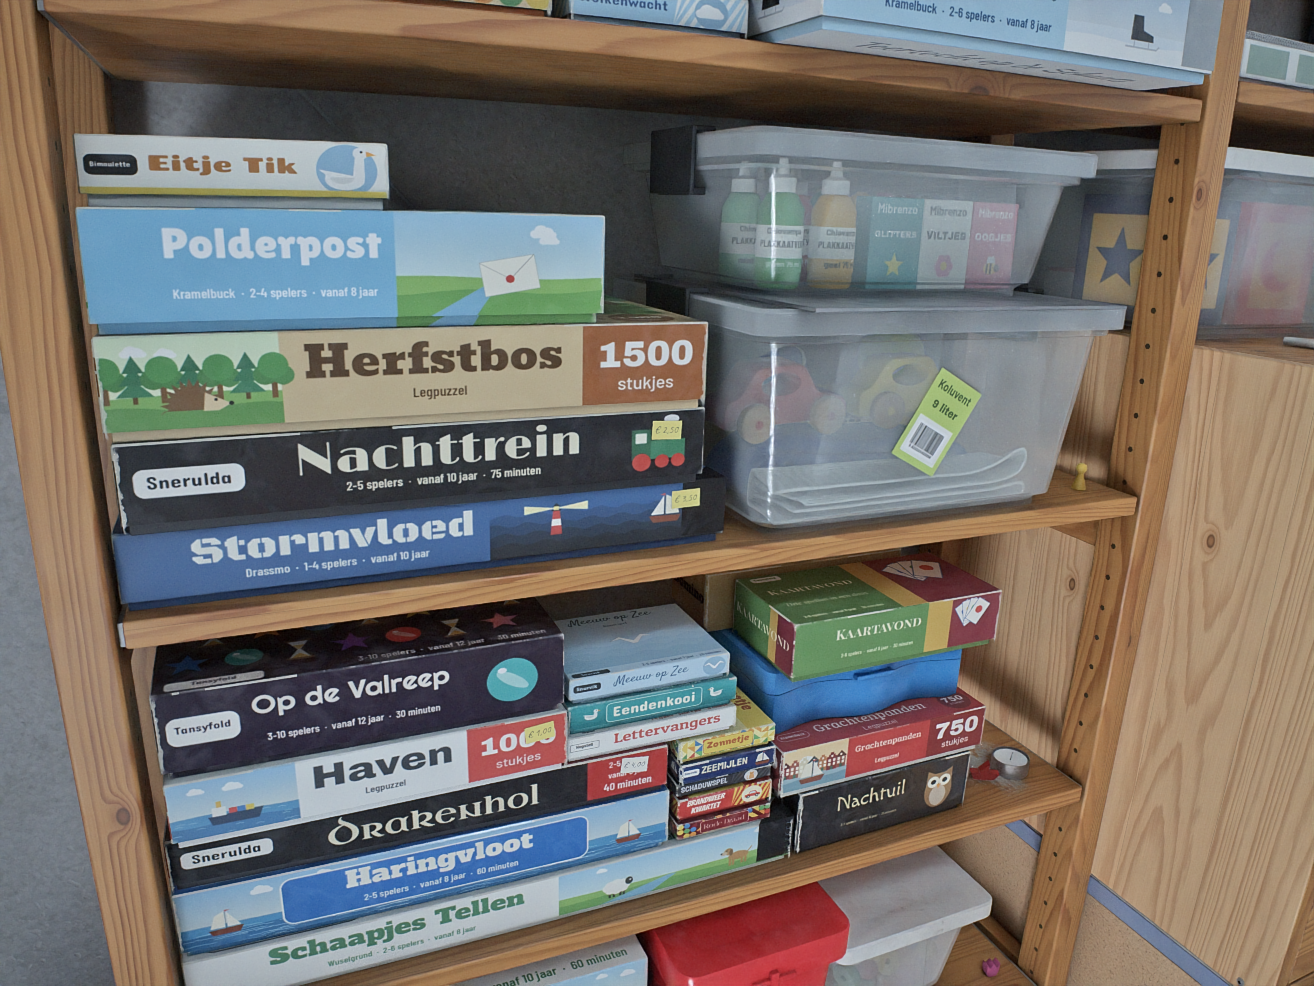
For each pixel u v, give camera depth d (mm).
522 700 671
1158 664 900
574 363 608
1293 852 784
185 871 613
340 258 536
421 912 690
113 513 752
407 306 558
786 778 800
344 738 623
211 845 615
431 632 666
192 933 625
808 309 626
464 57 581
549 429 617
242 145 516
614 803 734
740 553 695
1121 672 913
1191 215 785
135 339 503
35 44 445
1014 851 1101
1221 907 852
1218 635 837
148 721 808
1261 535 792
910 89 659
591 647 747
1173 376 828
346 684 614
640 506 669
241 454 542
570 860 733
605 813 733
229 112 759
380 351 557
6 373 478
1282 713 785
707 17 592
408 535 605
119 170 496
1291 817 783
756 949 802
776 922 838
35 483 497
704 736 758
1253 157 817
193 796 589
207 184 515
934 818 889
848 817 843
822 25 549
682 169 706
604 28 553
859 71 627
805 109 814
